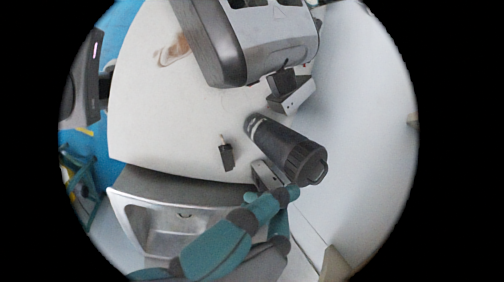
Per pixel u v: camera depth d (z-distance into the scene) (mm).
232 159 298
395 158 95
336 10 198
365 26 125
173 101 236
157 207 224
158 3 132
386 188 98
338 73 231
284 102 245
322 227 187
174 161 285
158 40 175
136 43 158
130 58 166
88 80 142
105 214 701
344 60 211
